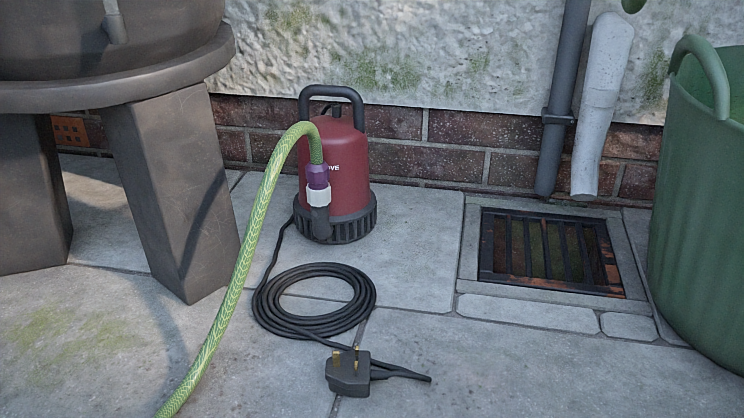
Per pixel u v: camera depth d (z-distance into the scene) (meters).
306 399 0.612
